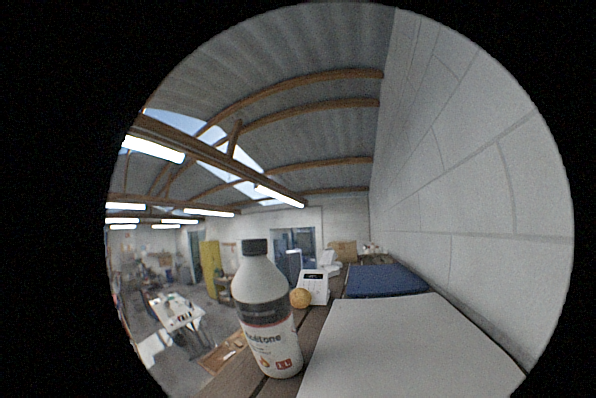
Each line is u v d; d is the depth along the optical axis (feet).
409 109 1.594
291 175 7.957
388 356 0.616
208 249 10.455
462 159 0.879
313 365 0.582
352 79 2.457
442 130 1.030
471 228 0.914
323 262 2.622
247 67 1.223
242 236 11.451
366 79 2.448
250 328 0.464
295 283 16.612
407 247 2.720
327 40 0.956
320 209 10.559
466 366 0.322
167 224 9.650
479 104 0.381
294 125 4.369
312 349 0.783
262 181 4.922
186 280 11.924
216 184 7.387
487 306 0.611
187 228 12.815
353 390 0.403
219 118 2.534
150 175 2.659
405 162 2.385
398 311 1.116
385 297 1.559
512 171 0.367
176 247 13.497
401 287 1.615
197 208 6.594
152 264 7.950
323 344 0.776
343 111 3.844
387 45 0.997
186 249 12.990
